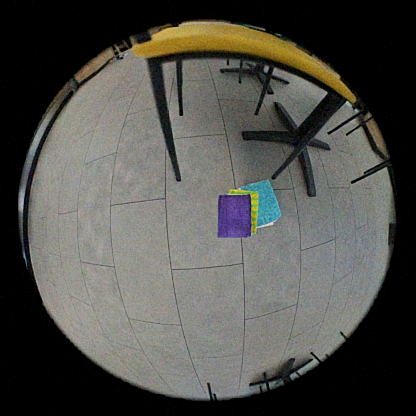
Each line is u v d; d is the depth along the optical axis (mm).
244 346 401
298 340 389
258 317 428
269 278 453
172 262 462
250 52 65
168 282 451
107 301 427
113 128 548
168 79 608
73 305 400
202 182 502
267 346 395
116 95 602
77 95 697
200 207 489
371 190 517
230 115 550
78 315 389
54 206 487
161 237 474
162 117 186
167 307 435
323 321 399
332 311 406
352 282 427
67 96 643
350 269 442
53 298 380
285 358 364
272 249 469
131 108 568
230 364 377
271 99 581
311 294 435
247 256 466
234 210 473
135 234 474
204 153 519
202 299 443
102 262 455
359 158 552
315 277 448
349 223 481
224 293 446
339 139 562
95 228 475
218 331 419
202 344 406
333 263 454
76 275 437
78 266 445
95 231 473
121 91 608
